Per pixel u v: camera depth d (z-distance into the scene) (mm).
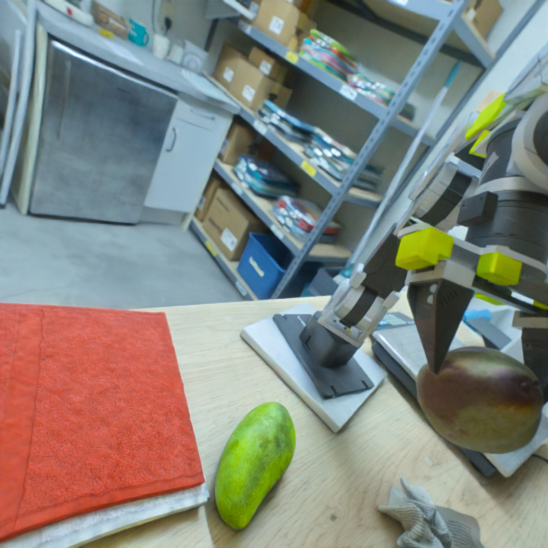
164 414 432
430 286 266
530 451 684
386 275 553
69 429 374
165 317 556
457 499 582
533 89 272
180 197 2473
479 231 287
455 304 250
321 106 2430
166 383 465
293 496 454
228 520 380
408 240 267
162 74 1906
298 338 667
